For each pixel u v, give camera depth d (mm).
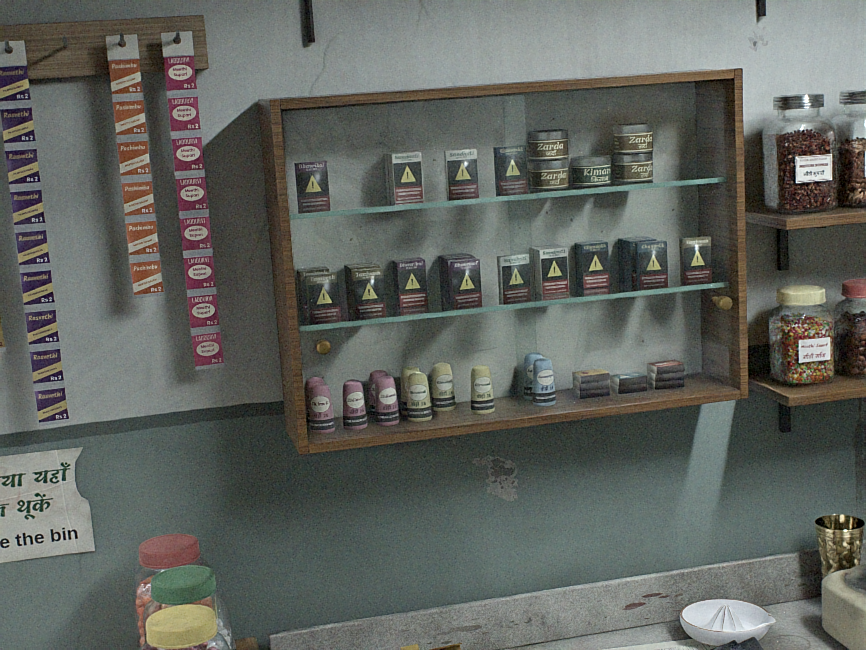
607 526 2359
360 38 2112
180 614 1787
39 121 2018
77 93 2024
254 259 2131
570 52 2197
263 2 2067
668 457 2365
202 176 2050
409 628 2263
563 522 2337
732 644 2203
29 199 1993
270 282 2143
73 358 2090
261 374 2165
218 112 2079
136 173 2023
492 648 2306
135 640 2190
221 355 2101
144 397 2127
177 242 2098
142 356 2115
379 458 2237
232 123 2087
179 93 2022
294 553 2230
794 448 2422
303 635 2220
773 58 2284
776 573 2415
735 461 2398
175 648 1736
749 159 2305
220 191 2100
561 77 2200
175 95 2020
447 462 2267
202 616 1776
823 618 2281
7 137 1971
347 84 2119
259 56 2079
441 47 2145
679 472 2375
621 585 2345
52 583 2142
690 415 2361
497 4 2155
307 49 2095
